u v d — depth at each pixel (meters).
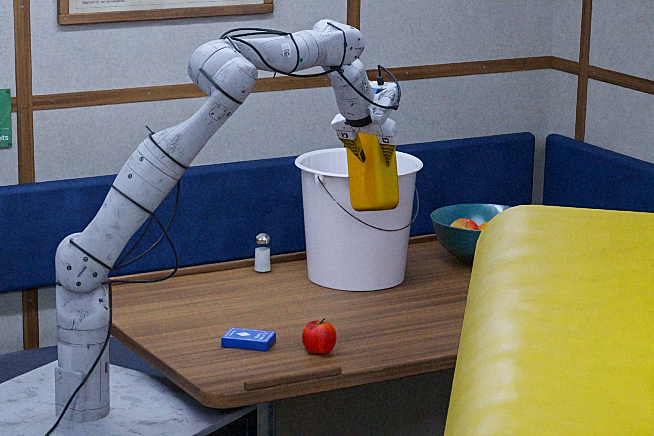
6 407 3.050
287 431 4.039
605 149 4.477
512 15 4.593
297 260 3.819
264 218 4.299
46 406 3.059
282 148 4.334
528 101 4.689
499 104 4.642
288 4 4.244
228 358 3.166
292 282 3.652
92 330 2.954
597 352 1.515
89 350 2.960
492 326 1.602
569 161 4.581
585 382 1.438
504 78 4.630
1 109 3.927
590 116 4.567
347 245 3.563
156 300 3.508
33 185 3.976
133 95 4.089
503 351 1.517
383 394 4.154
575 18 4.577
